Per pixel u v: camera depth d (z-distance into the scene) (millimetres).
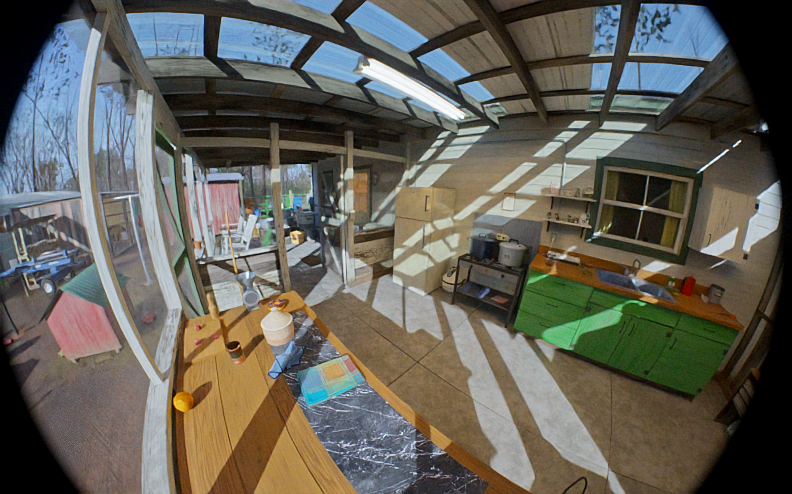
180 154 1404
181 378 556
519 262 2147
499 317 2444
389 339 2096
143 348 436
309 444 452
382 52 947
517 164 2261
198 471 282
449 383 1537
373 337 2121
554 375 1455
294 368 733
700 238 785
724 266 646
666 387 841
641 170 1275
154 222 795
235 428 447
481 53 1024
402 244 3085
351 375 713
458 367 1703
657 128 984
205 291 1838
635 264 1431
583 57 742
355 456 432
